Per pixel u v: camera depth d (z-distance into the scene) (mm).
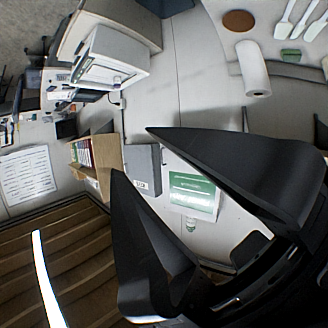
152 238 59
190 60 550
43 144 1409
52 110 1138
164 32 563
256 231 98
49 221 1364
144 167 816
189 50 530
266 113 412
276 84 332
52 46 325
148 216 60
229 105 511
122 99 895
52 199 1598
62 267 662
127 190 62
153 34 508
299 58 137
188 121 664
